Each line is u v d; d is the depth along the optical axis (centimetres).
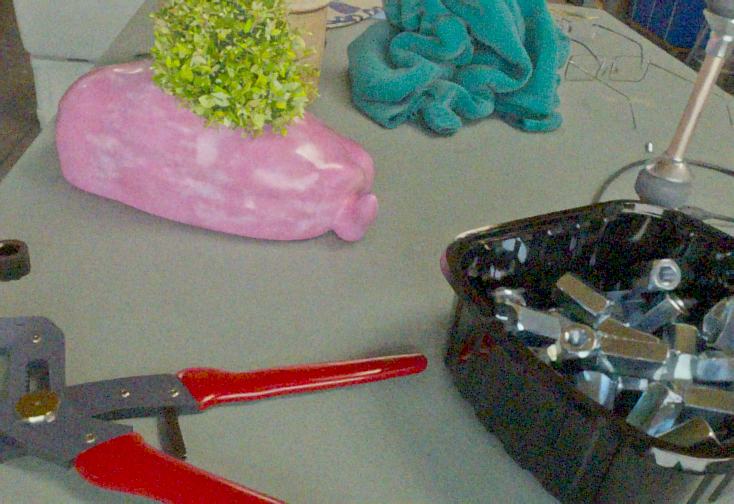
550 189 55.9
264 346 34.7
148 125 40.3
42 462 27.0
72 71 216.5
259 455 28.9
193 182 41.3
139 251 40.1
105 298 36.1
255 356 34.0
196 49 38.1
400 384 33.8
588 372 30.5
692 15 403.9
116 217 42.8
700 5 400.6
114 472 25.6
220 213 42.1
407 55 64.0
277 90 39.1
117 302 35.9
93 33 204.7
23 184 44.5
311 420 31.0
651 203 40.4
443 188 53.1
